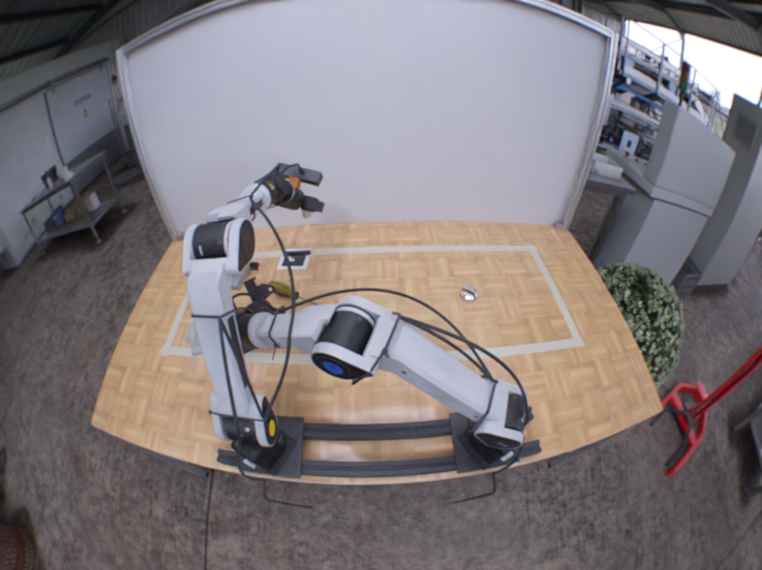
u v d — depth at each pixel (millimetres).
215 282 324
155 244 2170
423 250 947
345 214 1027
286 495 972
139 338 682
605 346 674
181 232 1007
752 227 1086
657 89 2734
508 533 830
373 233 1009
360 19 563
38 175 2347
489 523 878
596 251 1391
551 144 831
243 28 532
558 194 974
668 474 769
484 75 682
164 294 810
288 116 758
